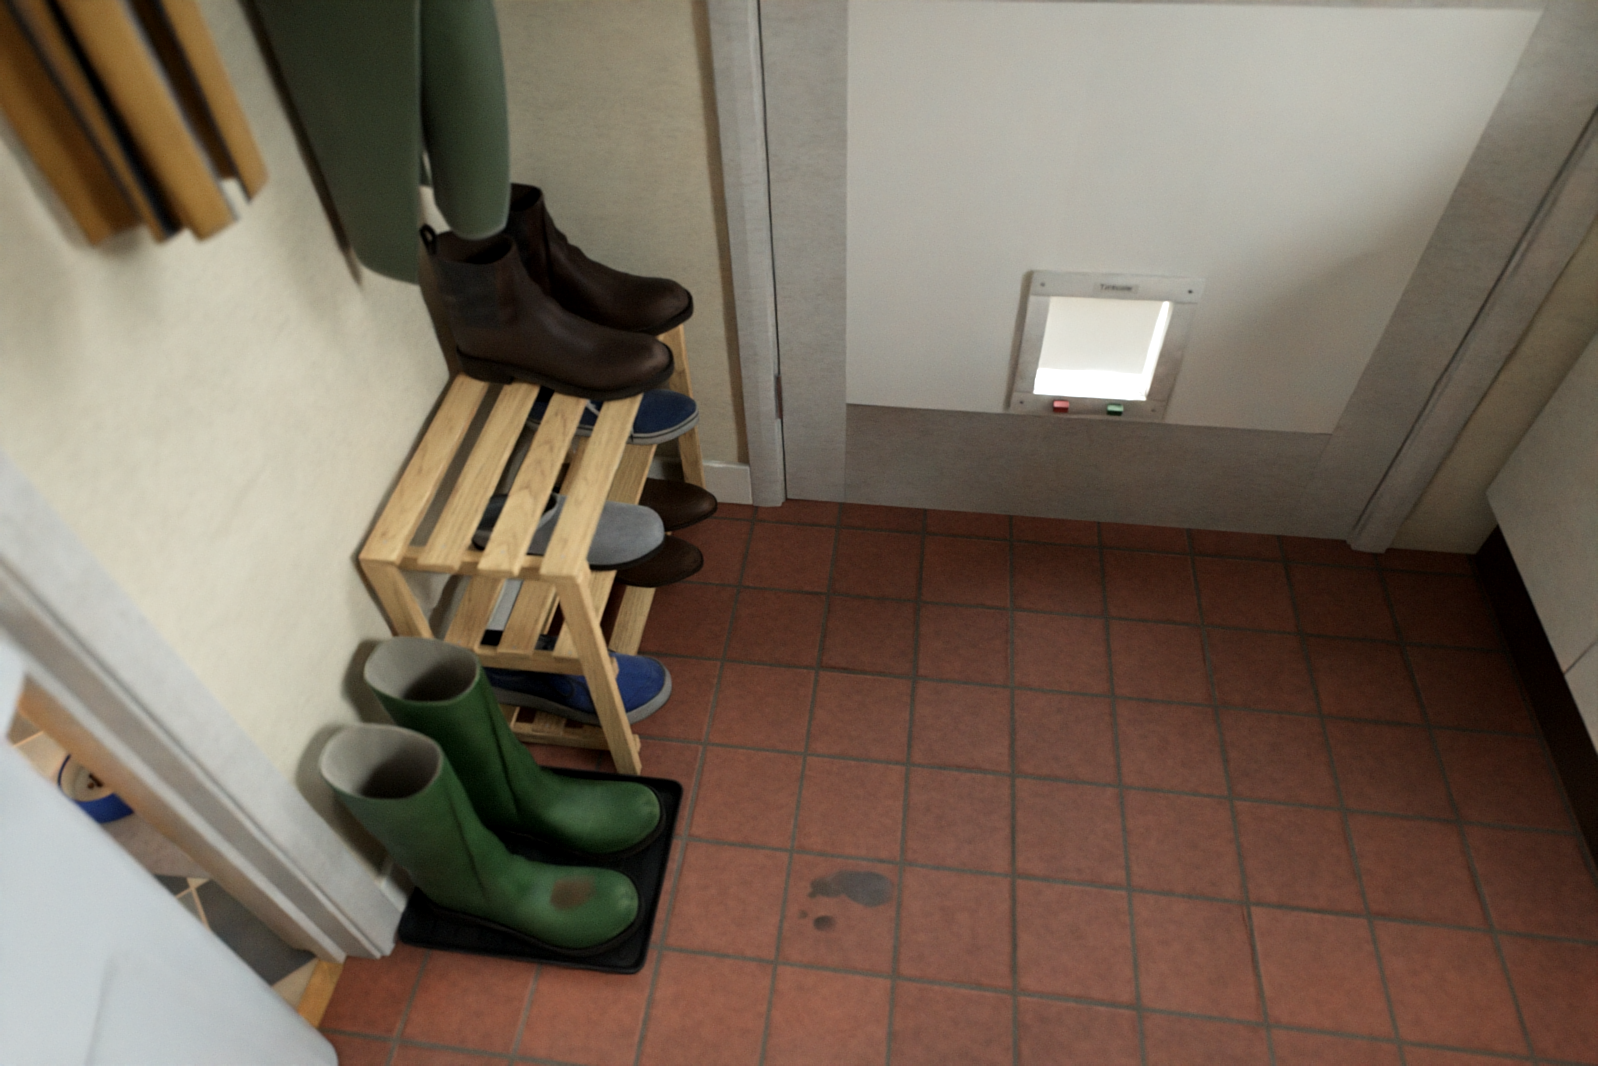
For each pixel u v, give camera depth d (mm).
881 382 1577
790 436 1689
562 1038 1232
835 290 1459
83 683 819
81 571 765
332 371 1094
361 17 891
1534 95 1137
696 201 1378
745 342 1532
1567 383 1383
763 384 1592
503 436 1268
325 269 1067
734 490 1784
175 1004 898
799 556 1726
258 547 993
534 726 1436
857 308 1478
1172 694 1521
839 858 1370
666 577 1585
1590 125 1151
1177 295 1380
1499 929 1279
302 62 920
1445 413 1460
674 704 1540
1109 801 1411
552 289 1357
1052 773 1442
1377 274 1327
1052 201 1312
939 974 1266
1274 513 1673
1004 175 1294
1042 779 1437
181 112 697
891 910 1321
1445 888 1315
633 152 1336
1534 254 1263
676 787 1434
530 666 1305
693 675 1573
